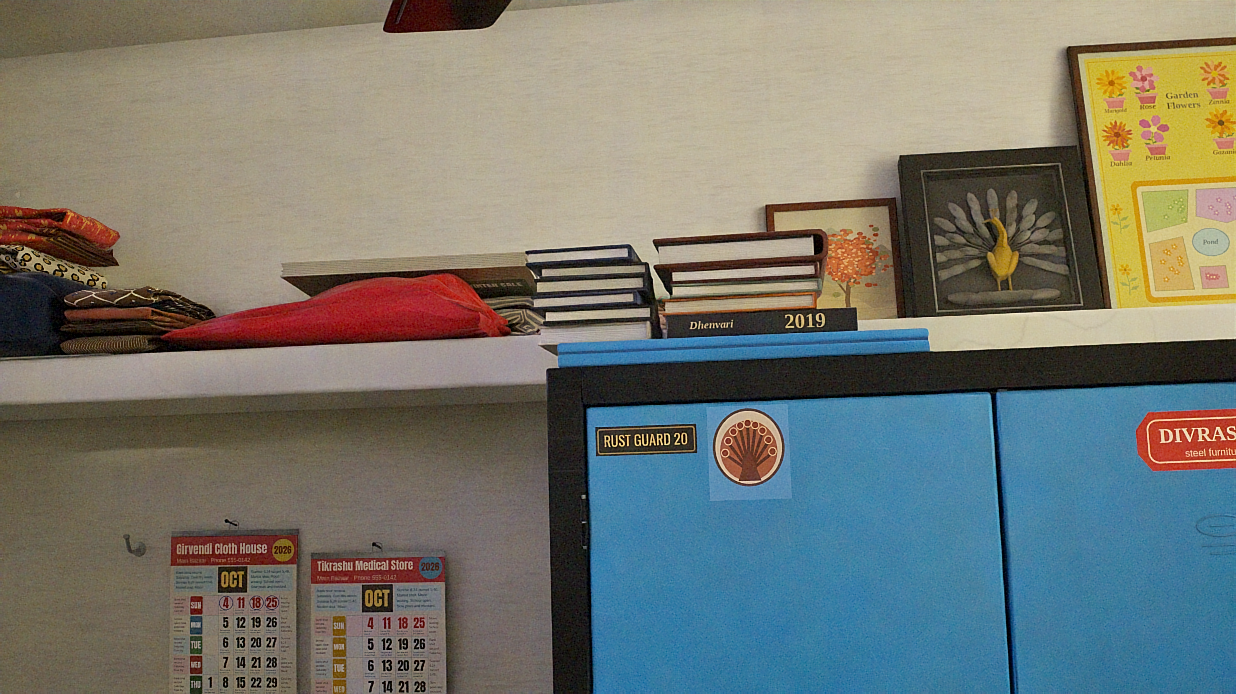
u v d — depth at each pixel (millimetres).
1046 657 1046
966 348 1453
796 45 1843
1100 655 1040
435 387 1537
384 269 1638
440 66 1915
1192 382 1085
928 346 1113
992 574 1062
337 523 1834
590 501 1118
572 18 1897
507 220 1865
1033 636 1050
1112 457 1062
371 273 1643
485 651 1777
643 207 1839
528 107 1886
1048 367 1079
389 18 1019
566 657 1100
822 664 1070
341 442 1851
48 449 1914
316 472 1849
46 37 1941
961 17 1815
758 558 1091
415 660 1767
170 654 1827
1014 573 1059
